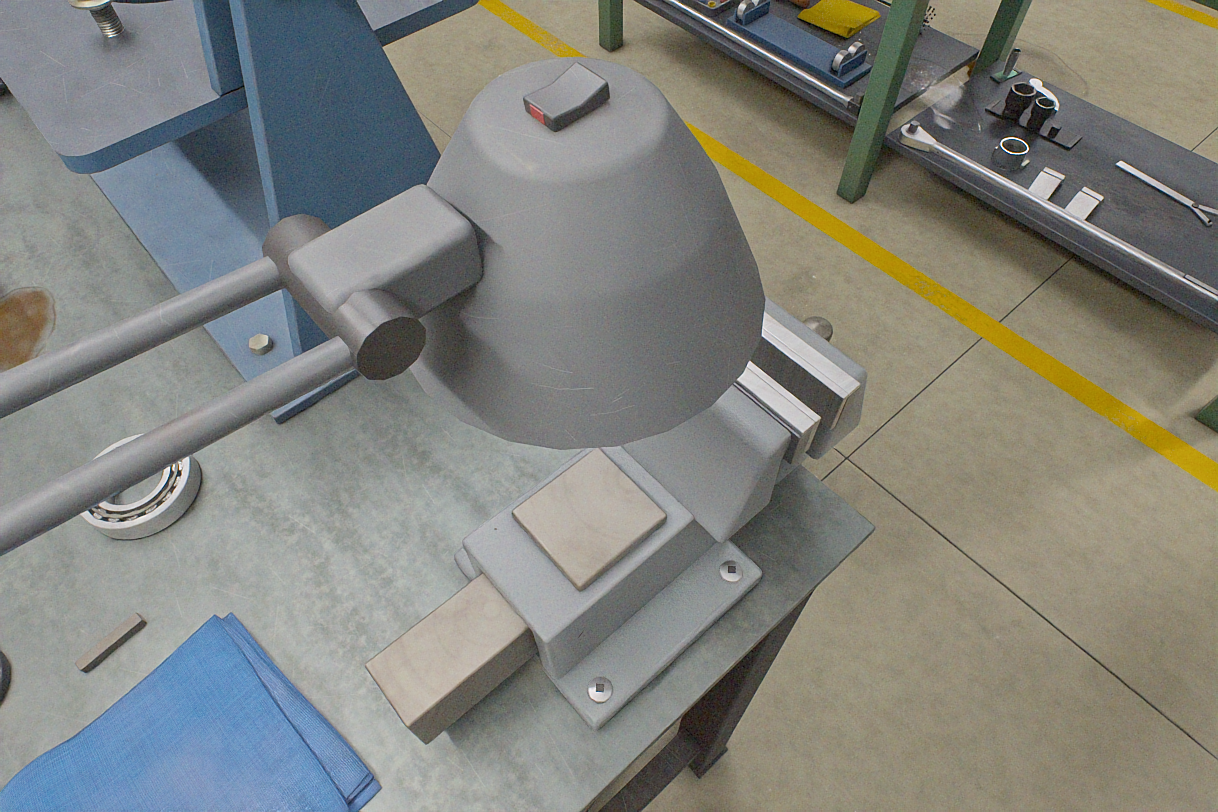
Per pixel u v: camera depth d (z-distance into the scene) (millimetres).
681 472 490
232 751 512
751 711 1390
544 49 2601
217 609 581
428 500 630
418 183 627
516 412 253
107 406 690
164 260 775
